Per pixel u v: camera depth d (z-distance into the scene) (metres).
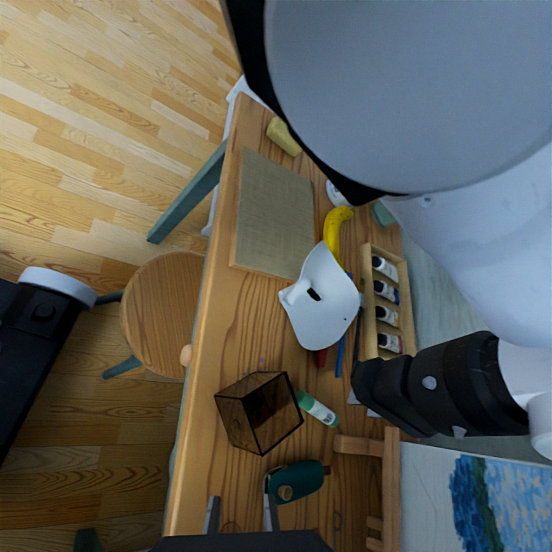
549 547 0.356
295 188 0.624
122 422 0.971
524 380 0.209
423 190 0.090
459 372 0.251
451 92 0.067
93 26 1.266
